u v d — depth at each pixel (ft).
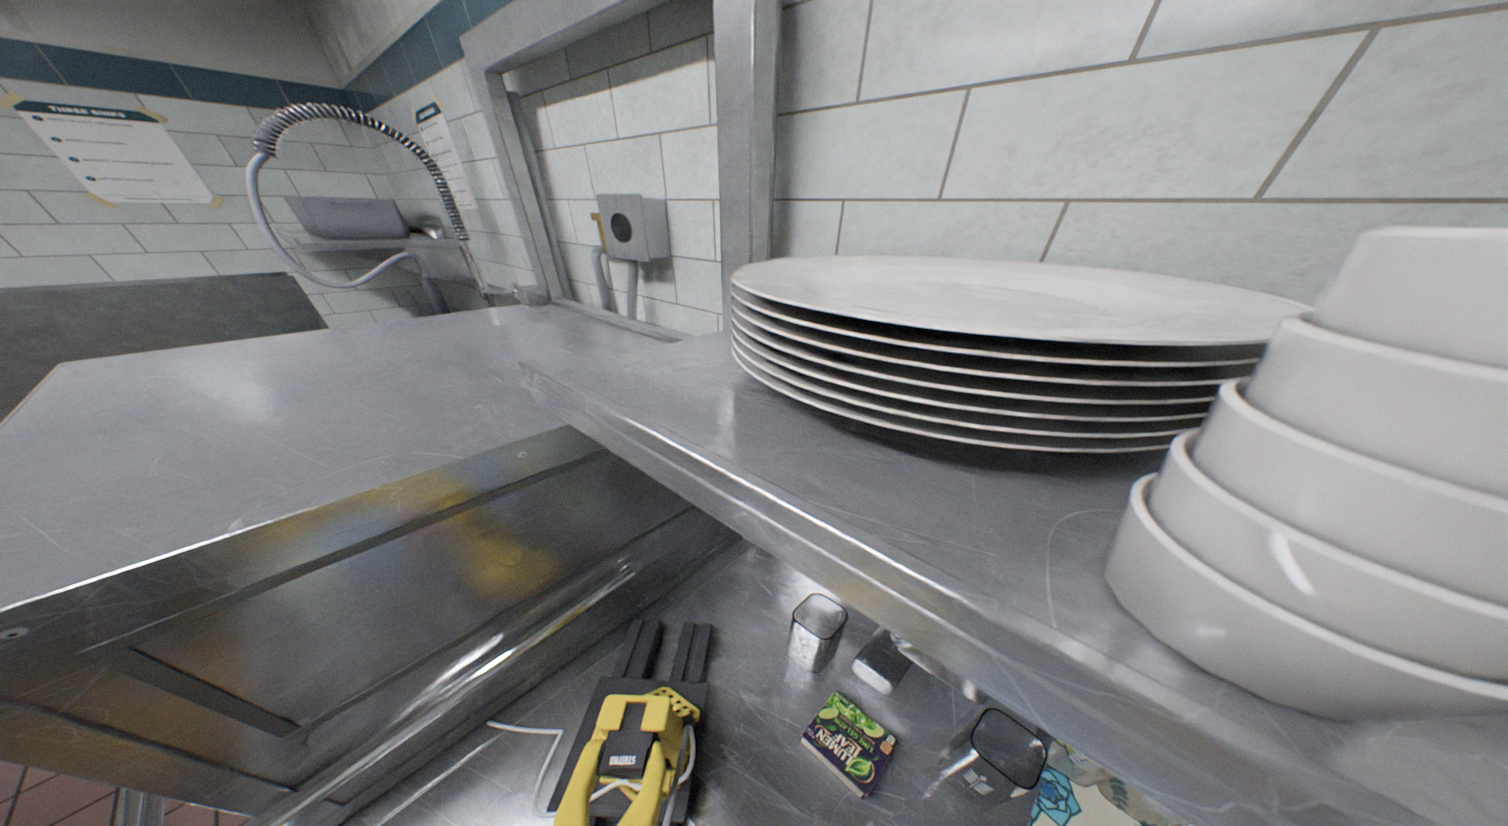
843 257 1.110
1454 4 0.642
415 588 1.198
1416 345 0.201
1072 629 0.348
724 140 1.352
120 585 0.765
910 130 1.192
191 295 4.297
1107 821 1.414
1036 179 1.061
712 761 1.553
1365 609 0.229
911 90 1.146
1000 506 0.494
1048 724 0.326
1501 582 0.194
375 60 3.464
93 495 0.947
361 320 5.338
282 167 4.340
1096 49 0.896
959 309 0.725
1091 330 0.479
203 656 0.914
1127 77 0.886
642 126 1.858
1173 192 0.920
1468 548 0.195
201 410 1.337
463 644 1.416
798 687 1.799
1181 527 0.306
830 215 1.472
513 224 3.202
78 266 3.776
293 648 1.037
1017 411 0.476
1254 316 0.549
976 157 1.121
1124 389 0.492
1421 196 0.732
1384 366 0.204
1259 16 0.753
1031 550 0.430
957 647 0.354
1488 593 0.199
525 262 3.389
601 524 1.636
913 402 0.563
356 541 1.029
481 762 1.537
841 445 0.616
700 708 1.606
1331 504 0.228
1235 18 0.770
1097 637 0.342
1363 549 0.224
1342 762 0.266
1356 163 0.758
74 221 3.665
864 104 1.238
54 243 3.646
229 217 4.245
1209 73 0.817
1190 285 0.771
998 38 0.987
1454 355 0.190
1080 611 0.364
